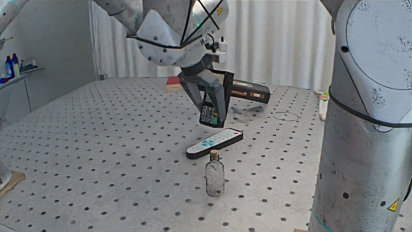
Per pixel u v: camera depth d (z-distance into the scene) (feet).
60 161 2.828
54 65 8.845
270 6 4.069
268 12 4.147
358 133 1.016
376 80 0.843
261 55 4.619
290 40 4.311
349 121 1.021
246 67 4.816
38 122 3.882
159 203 2.235
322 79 4.528
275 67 4.636
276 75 4.712
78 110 4.107
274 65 4.620
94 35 5.032
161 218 2.101
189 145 2.973
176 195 2.311
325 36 4.094
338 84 0.993
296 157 2.775
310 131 3.263
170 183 2.442
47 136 3.398
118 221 2.078
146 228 2.020
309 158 2.764
